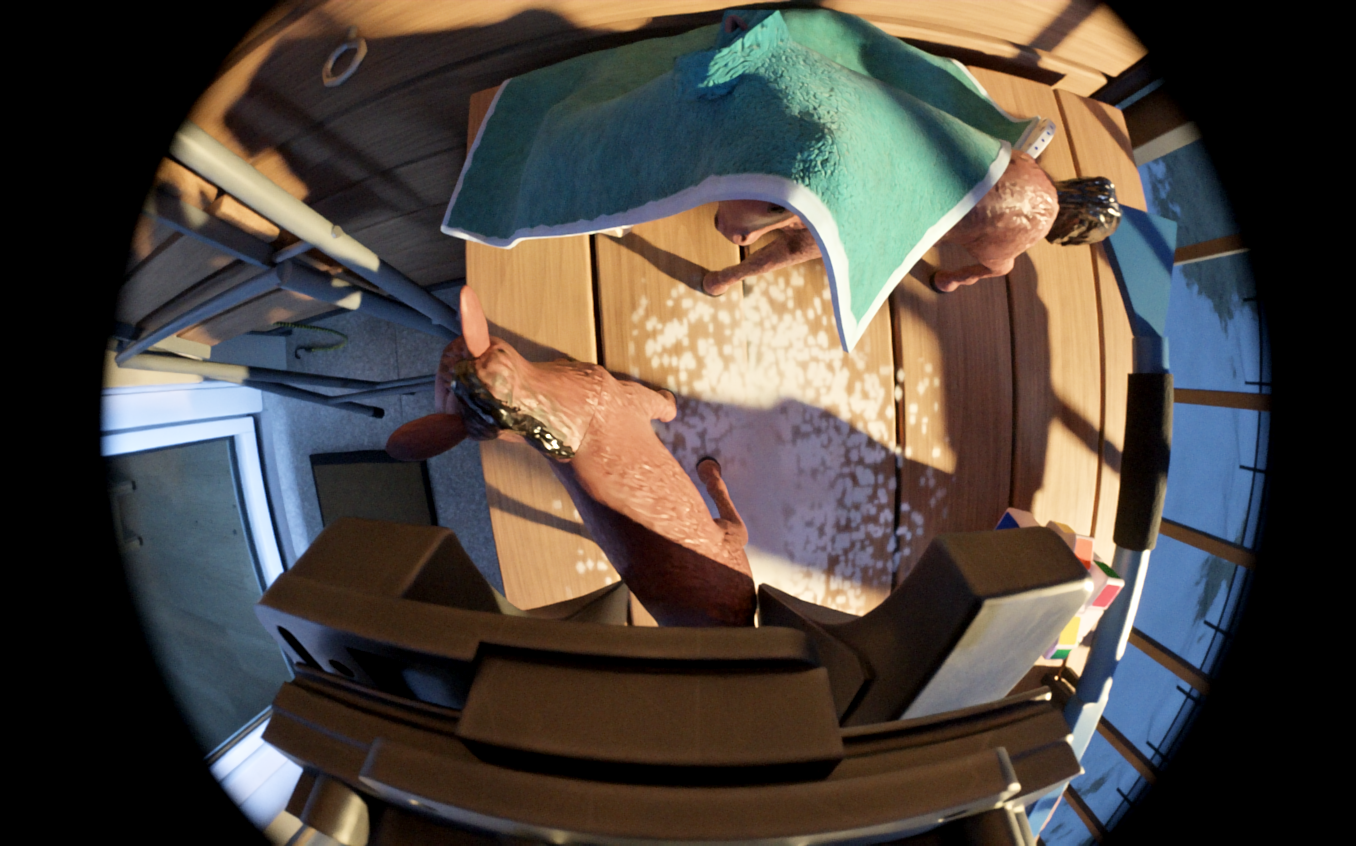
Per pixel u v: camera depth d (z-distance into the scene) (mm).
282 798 538
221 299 191
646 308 210
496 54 205
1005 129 181
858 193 73
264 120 175
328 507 834
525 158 199
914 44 205
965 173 95
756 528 219
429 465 815
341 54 143
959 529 215
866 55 183
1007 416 207
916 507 215
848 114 72
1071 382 202
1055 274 195
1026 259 196
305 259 230
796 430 213
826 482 215
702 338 211
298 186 272
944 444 210
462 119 262
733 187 73
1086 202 102
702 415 215
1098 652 178
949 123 89
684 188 93
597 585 228
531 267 211
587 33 202
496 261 211
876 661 56
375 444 818
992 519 213
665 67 180
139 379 412
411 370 795
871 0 171
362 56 142
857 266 84
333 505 833
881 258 93
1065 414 204
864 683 58
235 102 145
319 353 803
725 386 212
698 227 205
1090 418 203
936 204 96
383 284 259
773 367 210
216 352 602
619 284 210
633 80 170
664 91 96
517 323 214
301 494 847
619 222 123
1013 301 200
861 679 58
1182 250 192
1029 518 185
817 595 222
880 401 209
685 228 205
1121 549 173
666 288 209
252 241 183
